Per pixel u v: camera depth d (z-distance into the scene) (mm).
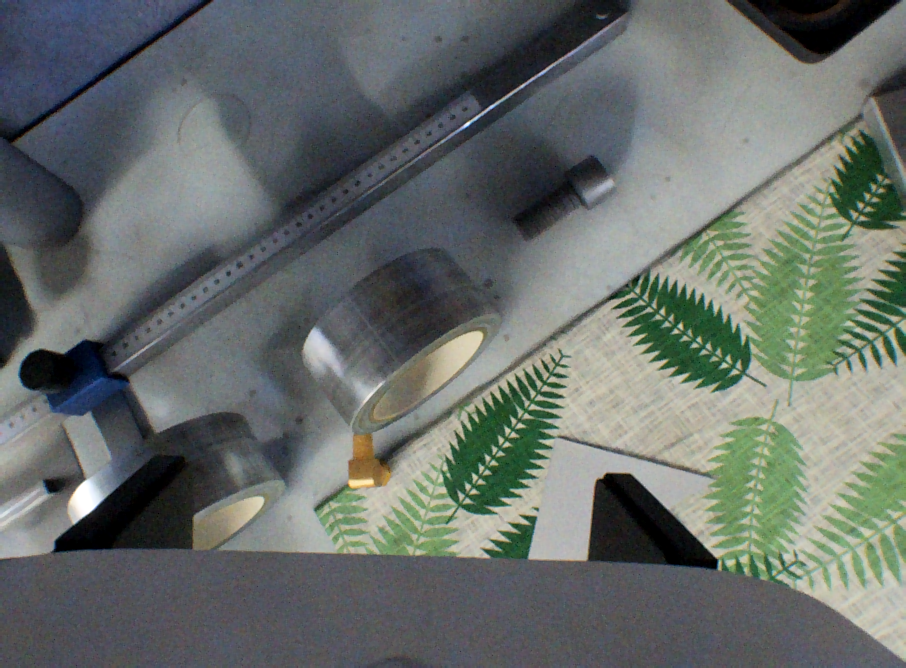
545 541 367
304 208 427
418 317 305
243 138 474
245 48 493
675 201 400
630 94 423
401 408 375
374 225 436
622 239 401
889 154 372
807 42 404
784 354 367
